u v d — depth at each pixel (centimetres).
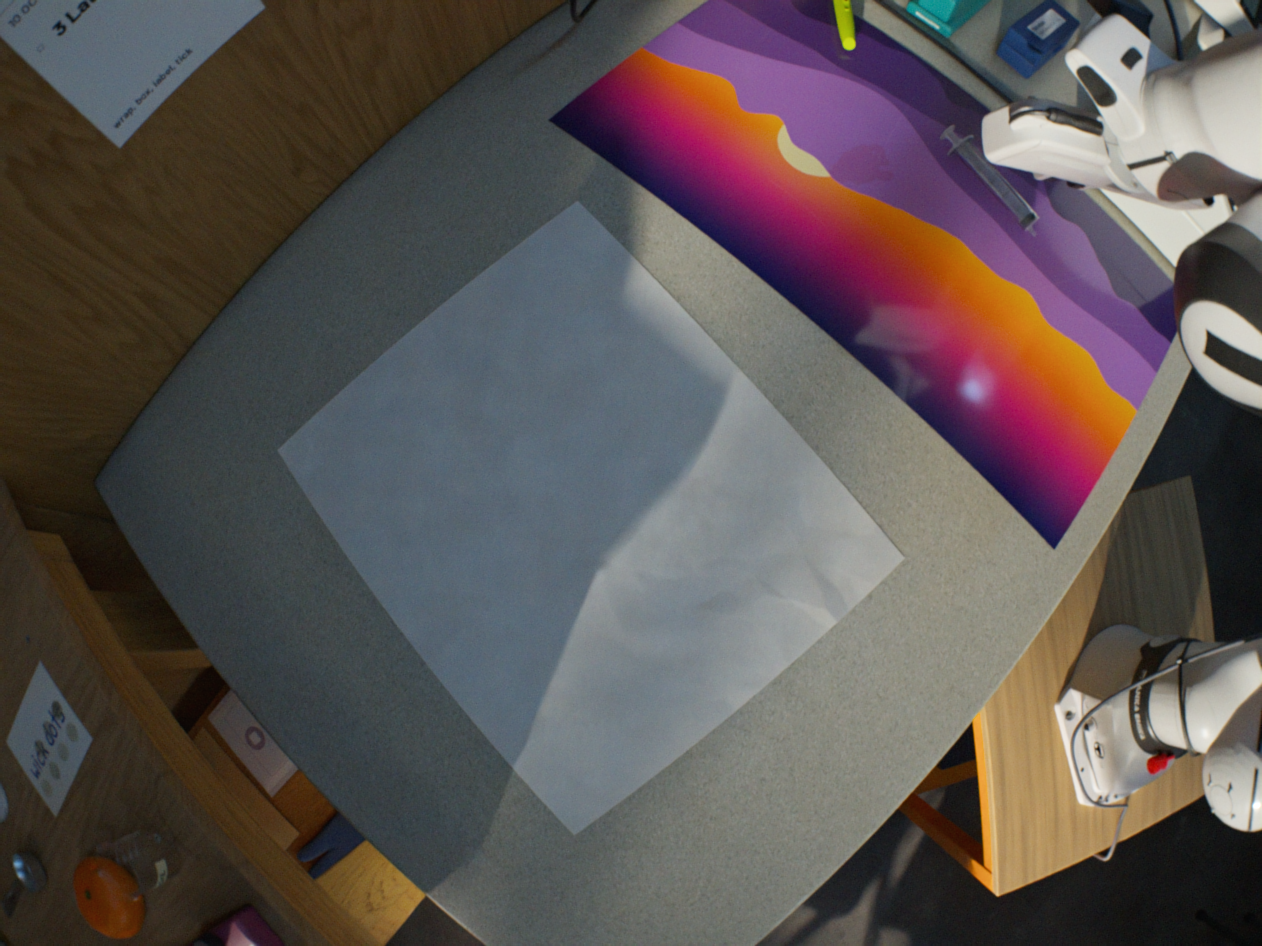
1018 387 56.3
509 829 51.6
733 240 59.2
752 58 62.8
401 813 51.9
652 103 62.0
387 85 56.7
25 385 42.8
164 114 39.0
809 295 58.2
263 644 54.6
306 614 54.9
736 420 56.6
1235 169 25.7
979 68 62.6
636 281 58.8
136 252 46.0
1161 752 55.1
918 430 56.1
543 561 55.2
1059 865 64.8
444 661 54.0
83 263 41.6
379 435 57.3
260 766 100.9
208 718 102.9
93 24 27.9
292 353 58.9
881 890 117.5
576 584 54.8
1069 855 64.9
